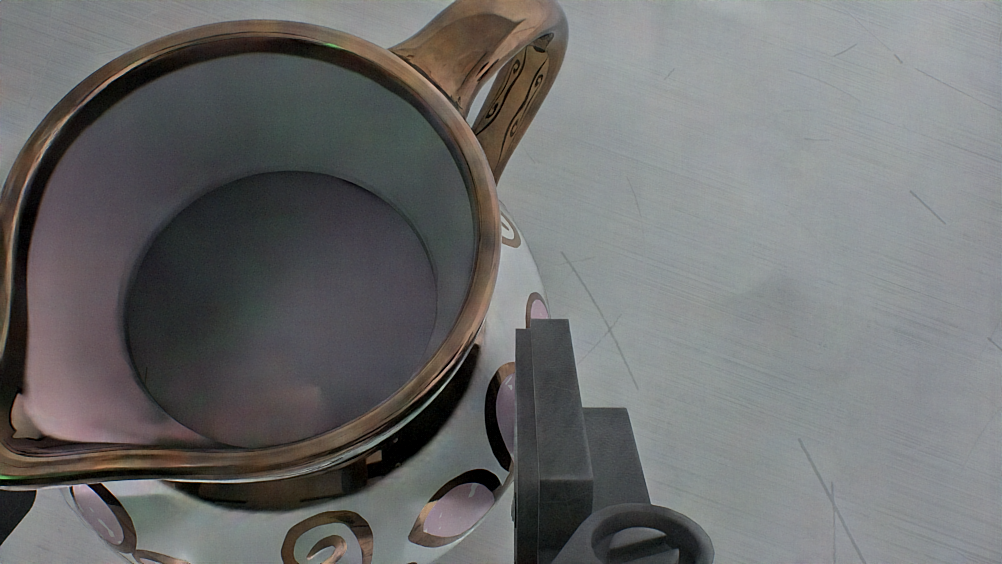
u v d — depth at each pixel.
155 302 0.153
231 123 0.117
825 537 0.169
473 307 0.094
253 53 0.108
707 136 0.200
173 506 0.110
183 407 0.153
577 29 0.208
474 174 0.100
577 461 0.083
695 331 0.182
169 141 0.114
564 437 0.087
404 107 0.109
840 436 0.177
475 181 0.100
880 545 0.169
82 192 0.105
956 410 0.181
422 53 0.105
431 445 0.115
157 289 0.153
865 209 0.197
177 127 0.113
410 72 0.104
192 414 0.153
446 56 0.105
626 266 0.186
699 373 0.179
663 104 0.202
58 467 0.084
